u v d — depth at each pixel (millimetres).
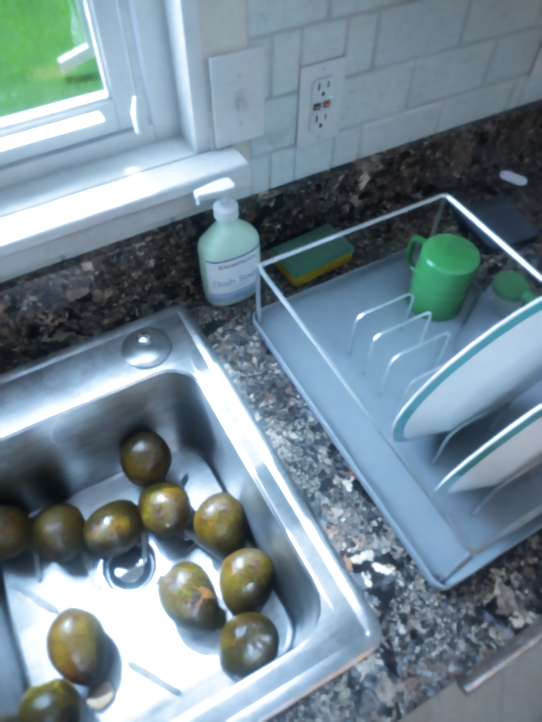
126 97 640
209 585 684
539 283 813
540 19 794
